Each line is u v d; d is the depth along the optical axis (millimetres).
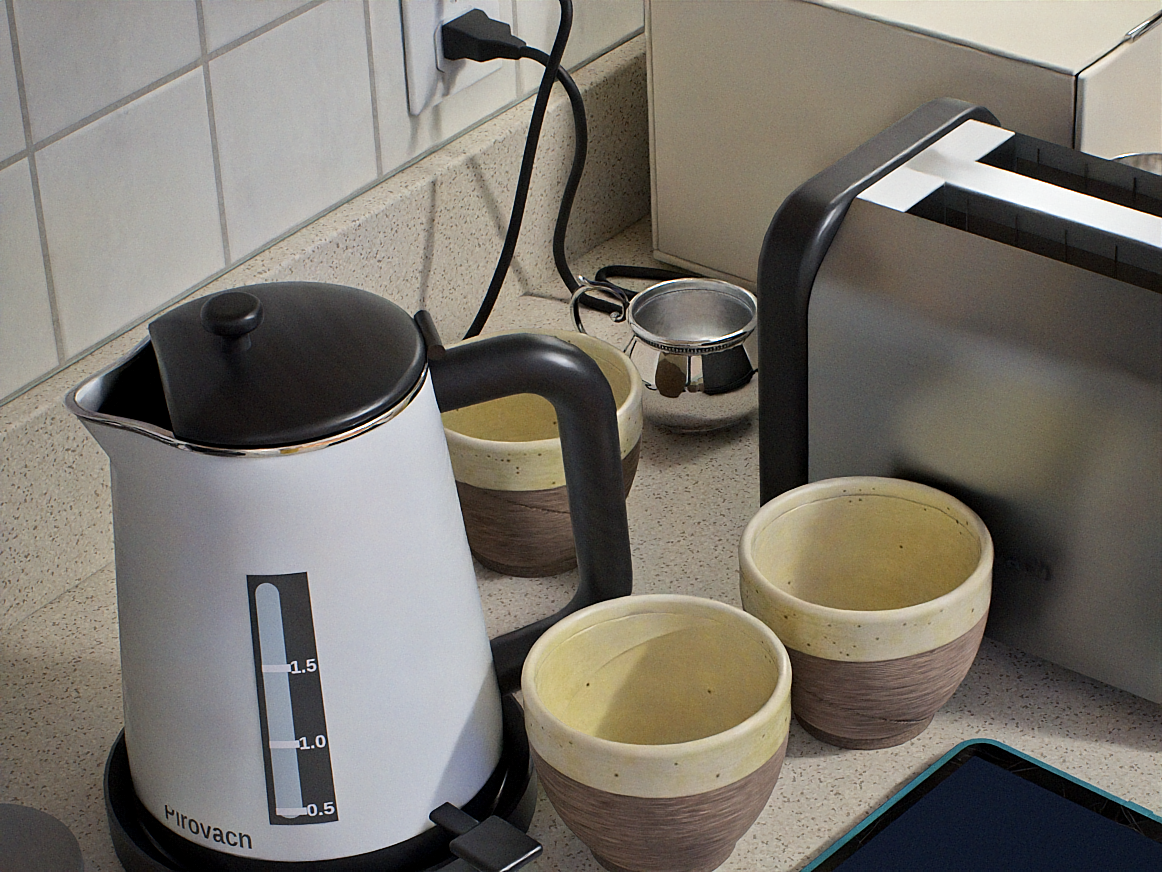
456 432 1349
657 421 1499
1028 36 1449
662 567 1411
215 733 1166
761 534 1292
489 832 1189
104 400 1153
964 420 1283
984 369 1263
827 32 1496
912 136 1352
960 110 1374
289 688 1150
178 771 1186
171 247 1409
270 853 1188
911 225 1291
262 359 1132
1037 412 1256
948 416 1287
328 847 1187
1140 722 1307
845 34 1489
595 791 1175
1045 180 1360
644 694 1263
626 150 1658
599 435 1196
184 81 1378
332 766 1169
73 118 1327
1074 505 1268
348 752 1169
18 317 1340
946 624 1241
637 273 1635
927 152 1341
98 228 1364
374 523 1133
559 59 1471
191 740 1173
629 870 1224
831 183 1316
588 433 1194
